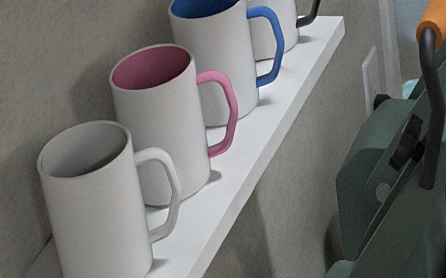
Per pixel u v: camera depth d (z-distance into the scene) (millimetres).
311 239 1623
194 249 930
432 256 1602
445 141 1088
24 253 948
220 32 1056
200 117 992
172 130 966
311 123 1608
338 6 1704
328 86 1672
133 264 891
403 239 1153
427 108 1453
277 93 1129
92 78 1044
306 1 1573
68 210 858
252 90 1100
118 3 1085
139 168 981
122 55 1096
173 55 1016
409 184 1123
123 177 867
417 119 1163
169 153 971
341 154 1740
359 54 1810
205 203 985
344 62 1739
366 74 1831
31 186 955
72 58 1011
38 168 870
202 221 962
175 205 904
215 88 1075
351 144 1785
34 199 960
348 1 1749
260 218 1440
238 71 1079
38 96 961
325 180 1673
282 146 1505
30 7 946
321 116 1647
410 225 1143
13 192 931
